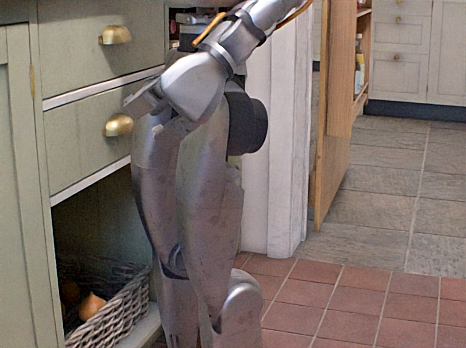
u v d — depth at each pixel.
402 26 4.073
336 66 2.173
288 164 2.001
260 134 0.975
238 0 0.993
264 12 0.839
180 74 0.793
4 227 0.942
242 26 0.830
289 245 2.094
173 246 1.229
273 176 2.021
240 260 2.079
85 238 1.638
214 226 0.980
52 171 1.045
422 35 4.042
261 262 2.066
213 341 1.050
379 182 2.895
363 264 2.052
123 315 1.431
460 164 3.198
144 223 1.213
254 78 1.973
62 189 1.081
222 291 1.027
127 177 1.546
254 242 2.132
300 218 2.194
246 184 2.081
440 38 4.011
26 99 0.956
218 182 0.955
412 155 3.354
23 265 0.998
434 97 4.130
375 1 4.074
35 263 1.020
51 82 1.015
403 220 2.433
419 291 1.866
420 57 4.086
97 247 1.634
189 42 1.023
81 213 1.619
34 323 1.032
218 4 0.984
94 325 1.297
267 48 1.933
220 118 0.935
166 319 1.283
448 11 3.955
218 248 0.998
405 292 1.861
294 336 1.629
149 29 1.335
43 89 0.996
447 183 2.888
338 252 2.144
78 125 1.109
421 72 4.111
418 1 3.988
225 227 0.991
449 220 2.433
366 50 2.782
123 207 1.574
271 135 1.985
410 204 2.610
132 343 1.430
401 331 1.647
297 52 1.913
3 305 0.953
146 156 1.149
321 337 1.625
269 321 1.703
